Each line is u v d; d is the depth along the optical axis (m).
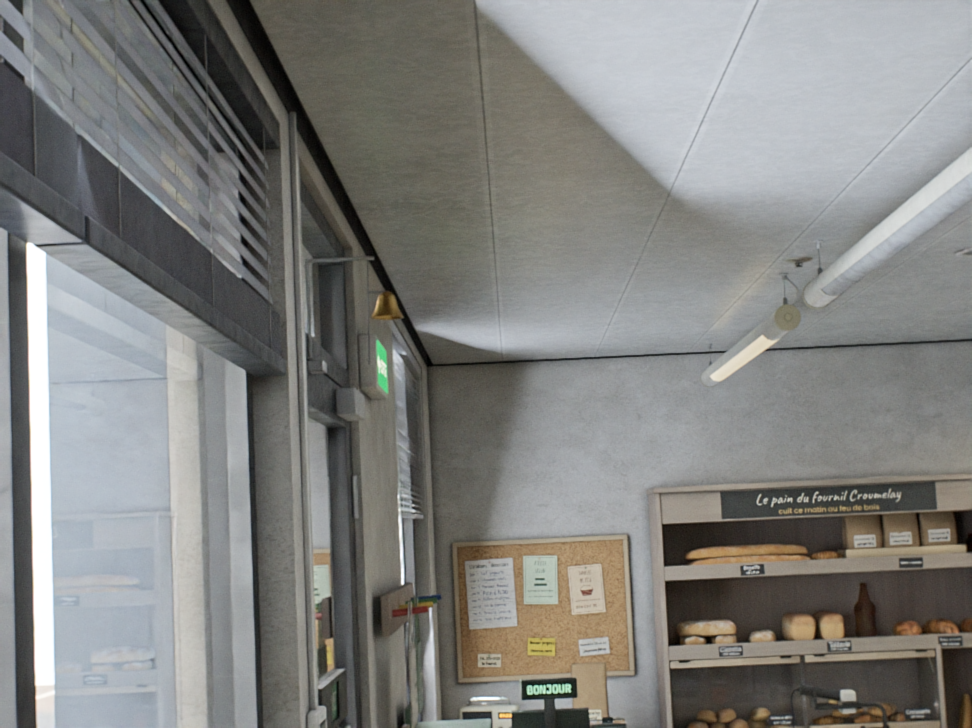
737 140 3.351
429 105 2.965
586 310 5.893
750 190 3.869
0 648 1.419
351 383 4.069
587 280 5.172
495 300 5.528
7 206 1.313
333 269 4.051
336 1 2.365
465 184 3.655
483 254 4.594
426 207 3.893
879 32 2.642
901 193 3.990
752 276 5.249
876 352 7.541
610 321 6.245
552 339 6.755
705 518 7.109
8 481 1.433
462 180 3.612
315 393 3.347
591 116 3.099
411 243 4.367
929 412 7.511
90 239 1.498
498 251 4.556
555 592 7.447
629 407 7.536
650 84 2.892
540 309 5.808
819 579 7.422
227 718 2.612
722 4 2.461
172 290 1.856
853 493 7.108
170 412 2.285
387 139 3.206
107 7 1.998
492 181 3.637
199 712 2.389
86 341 1.846
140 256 1.701
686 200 3.954
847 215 4.252
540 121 3.119
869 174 3.748
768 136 3.328
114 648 1.907
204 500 2.505
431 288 5.189
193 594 2.386
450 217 4.031
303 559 2.877
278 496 2.777
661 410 7.532
